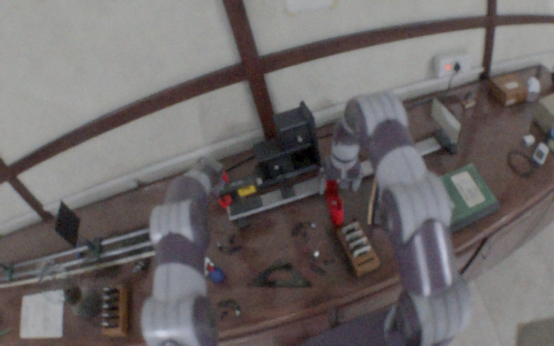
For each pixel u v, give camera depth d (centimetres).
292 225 100.5
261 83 110.0
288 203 106.7
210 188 64.0
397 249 39.6
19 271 112.3
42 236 124.4
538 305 109.3
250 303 85.8
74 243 91.0
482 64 122.6
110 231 116.7
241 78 107.4
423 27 103.1
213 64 103.7
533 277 122.6
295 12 95.3
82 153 115.9
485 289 133.7
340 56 110.5
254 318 82.3
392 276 80.2
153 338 35.9
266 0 90.8
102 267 105.3
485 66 121.0
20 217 129.5
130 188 134.9
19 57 80.0
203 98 112.3
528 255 133.4
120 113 105.9
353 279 83.1
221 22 93.5
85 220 124.4
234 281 91.8
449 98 121.9
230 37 97.9
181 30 92.4
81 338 85.5
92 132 108.1
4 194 118.6
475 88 122.4
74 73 92.1
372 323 48.0
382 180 43.3
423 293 35.1
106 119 106.0
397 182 40.6
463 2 97.4
